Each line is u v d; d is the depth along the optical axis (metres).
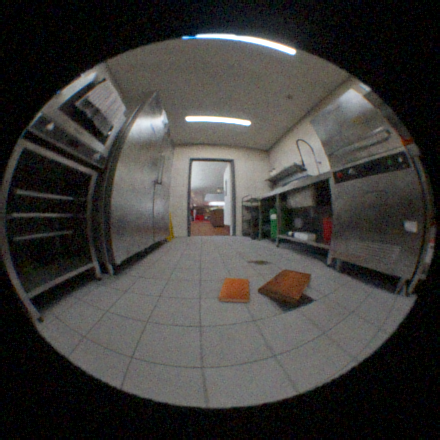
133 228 0.813
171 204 2.521
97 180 0.516
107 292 0.398
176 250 1.429
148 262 0.952
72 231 0.401
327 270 0.633
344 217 0.538
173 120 1.551
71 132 0.145
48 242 0.349
